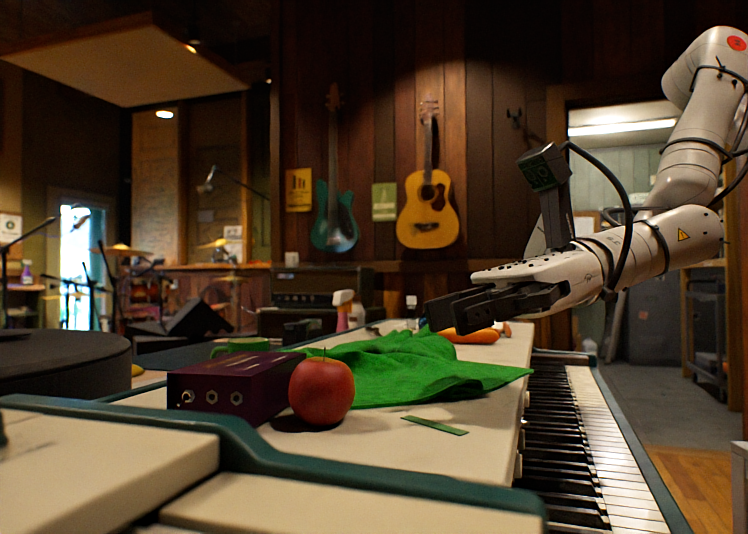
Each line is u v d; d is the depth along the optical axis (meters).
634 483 0.558
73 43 3.555
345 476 0.202
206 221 5.881
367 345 0.743
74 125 5.677
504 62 3.036
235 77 4.202
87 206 5.778
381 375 0.626
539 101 2.964
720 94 0.649
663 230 0.549
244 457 0.216
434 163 3.166
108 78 4.181
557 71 2.936
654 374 4.882
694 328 5.182
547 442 0.664
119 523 0.167
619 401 3.845
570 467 0.584
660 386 4.356
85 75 4.115
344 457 0.359
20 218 5.068
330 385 0.421
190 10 4.176
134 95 4.575
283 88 3.534
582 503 0.492
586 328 5.938
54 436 0.218
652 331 5.308
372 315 2.880
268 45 4.632
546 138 2.947
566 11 2.925
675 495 2.203
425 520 0.173
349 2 3.382
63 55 3.743
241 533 0.170
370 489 0.197
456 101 3.126
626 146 5.829
